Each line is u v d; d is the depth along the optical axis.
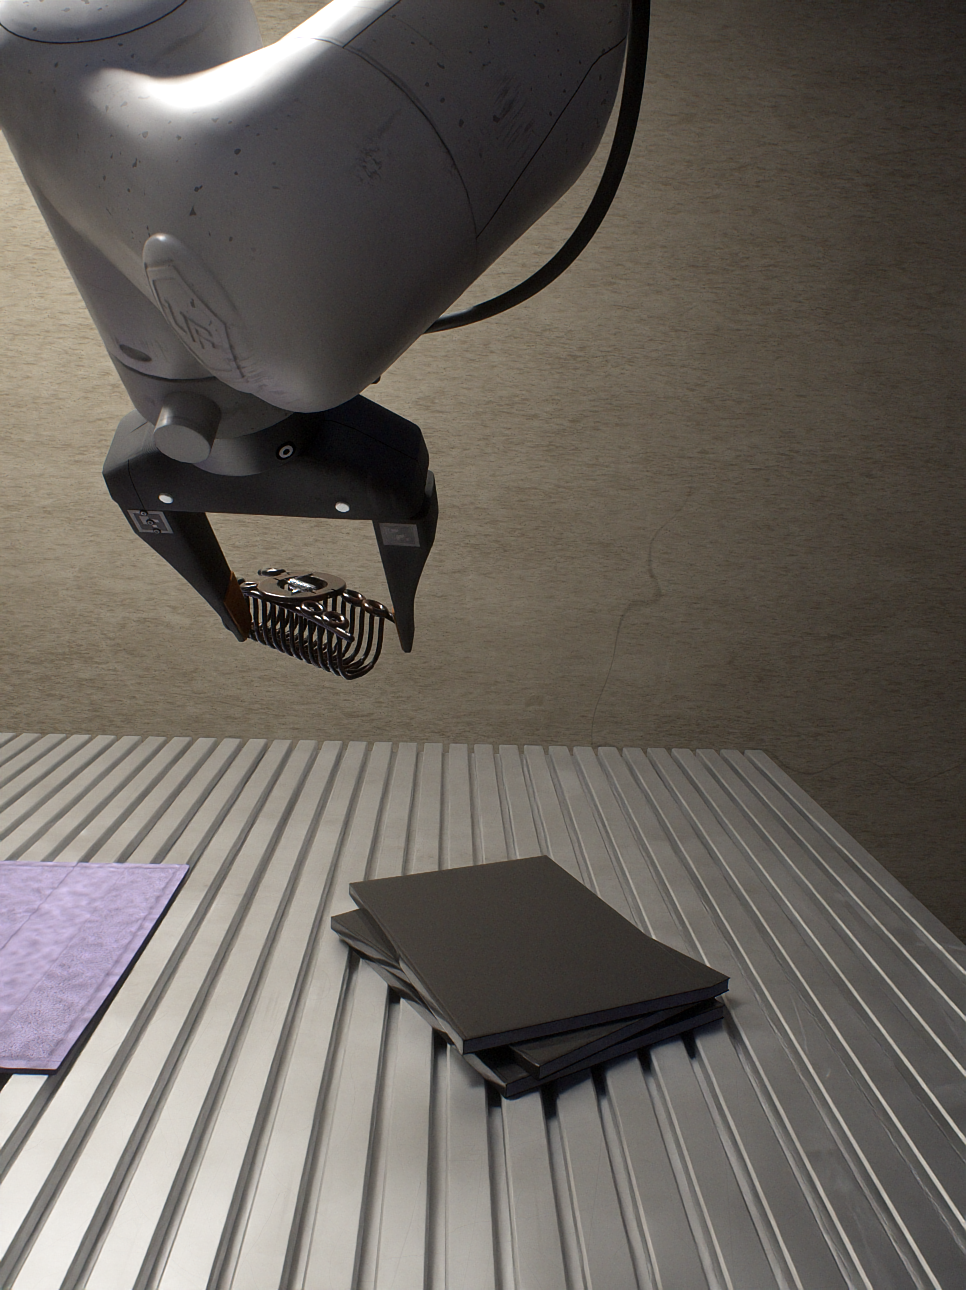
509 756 1.213
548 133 0.252
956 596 1.380
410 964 0.653
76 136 0.238
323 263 0.215
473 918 0.722
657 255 1.270
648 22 0.219
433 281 0.241
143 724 1.334
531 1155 0.516
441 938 0.690
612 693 1.371
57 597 1.296
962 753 1.424
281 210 0.210
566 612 1.346
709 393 1.306
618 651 1.361
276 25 1.190
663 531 1.335
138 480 0.400
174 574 1.301
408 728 1.360
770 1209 0.482
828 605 1.370
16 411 1.250
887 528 1.356
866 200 1.275
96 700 1.324
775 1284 0.436
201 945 0.725
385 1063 0.612
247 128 0.213
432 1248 0.467
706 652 1.370
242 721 1.343
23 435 1.256
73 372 1.247
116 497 0.414
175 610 1.310
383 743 1.250
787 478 1.334
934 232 1.288
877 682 1.395
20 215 1.209
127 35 0.240
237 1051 0.618
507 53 0.239
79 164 0.242
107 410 1.258
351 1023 0.632
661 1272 0.442
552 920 0.723
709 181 1.258
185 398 0.325
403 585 0.465
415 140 0.225
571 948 0.682
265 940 0.737
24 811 0.975
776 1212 0.480
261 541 1.301
